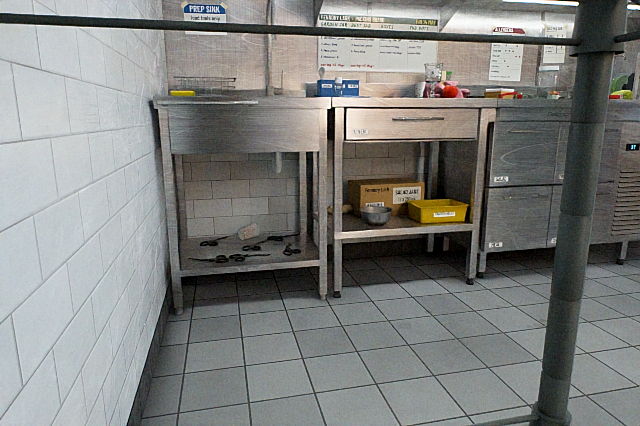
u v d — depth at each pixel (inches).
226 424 47.01
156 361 59.17
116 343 39.16
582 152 13.59
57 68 28.08
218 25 10.67
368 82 93.54
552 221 86.89
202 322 70.37
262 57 87.67
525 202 84.53
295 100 69.37
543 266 96.19
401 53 93.55
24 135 22.84
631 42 106.45
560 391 15.26
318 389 53.00
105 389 35.05
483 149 80.14
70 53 30.74
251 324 69.65
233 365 58.17
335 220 76.39
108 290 37.42
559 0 12.64
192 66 85.06
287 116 69.84
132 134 51.13
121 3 48.73
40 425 22.98
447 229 81.82
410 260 100.43
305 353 61.07
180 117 66.21
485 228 83.84
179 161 85.94
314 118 70.89
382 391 52.58
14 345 20.65
